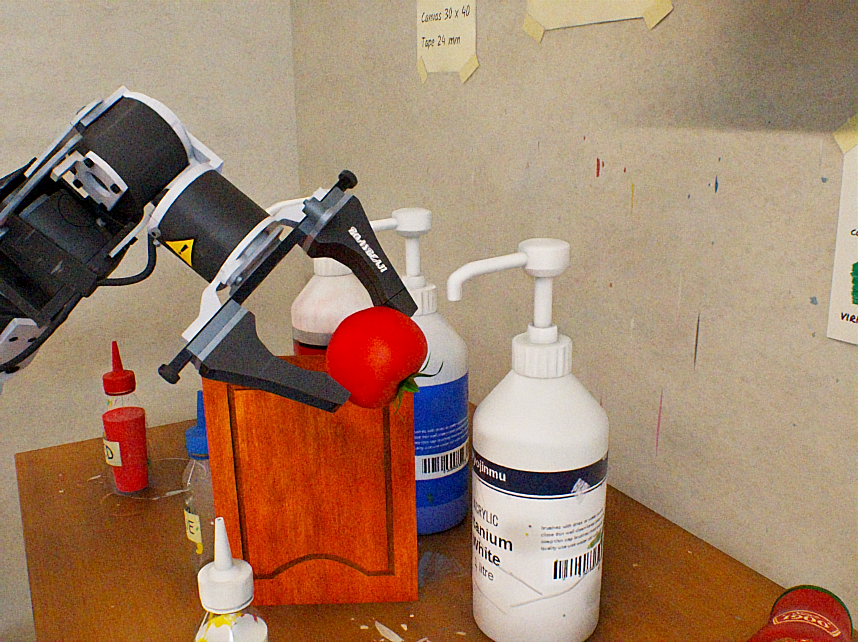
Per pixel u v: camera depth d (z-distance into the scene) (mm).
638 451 809
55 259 485
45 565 691
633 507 775
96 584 663
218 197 473
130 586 660
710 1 649
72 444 941
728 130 654
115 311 1456
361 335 474
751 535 692
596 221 816
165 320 1503
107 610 628
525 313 951
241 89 1474
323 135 1425
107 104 481
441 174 1078
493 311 1013
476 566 589
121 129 466
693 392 731
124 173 462
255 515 613
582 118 812
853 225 565
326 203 515
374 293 521
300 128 1521
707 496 733
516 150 920
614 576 664
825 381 607
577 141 824
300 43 1461
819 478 623
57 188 532
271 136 1521
